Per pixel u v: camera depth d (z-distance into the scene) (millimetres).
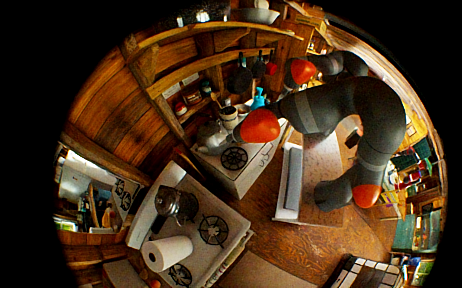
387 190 977
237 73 482
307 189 722
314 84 1152
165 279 472
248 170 842
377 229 1431
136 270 472
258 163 998
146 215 533
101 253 240
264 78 901
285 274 1287
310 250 1384
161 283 479
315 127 228
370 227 1452
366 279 595
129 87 164
